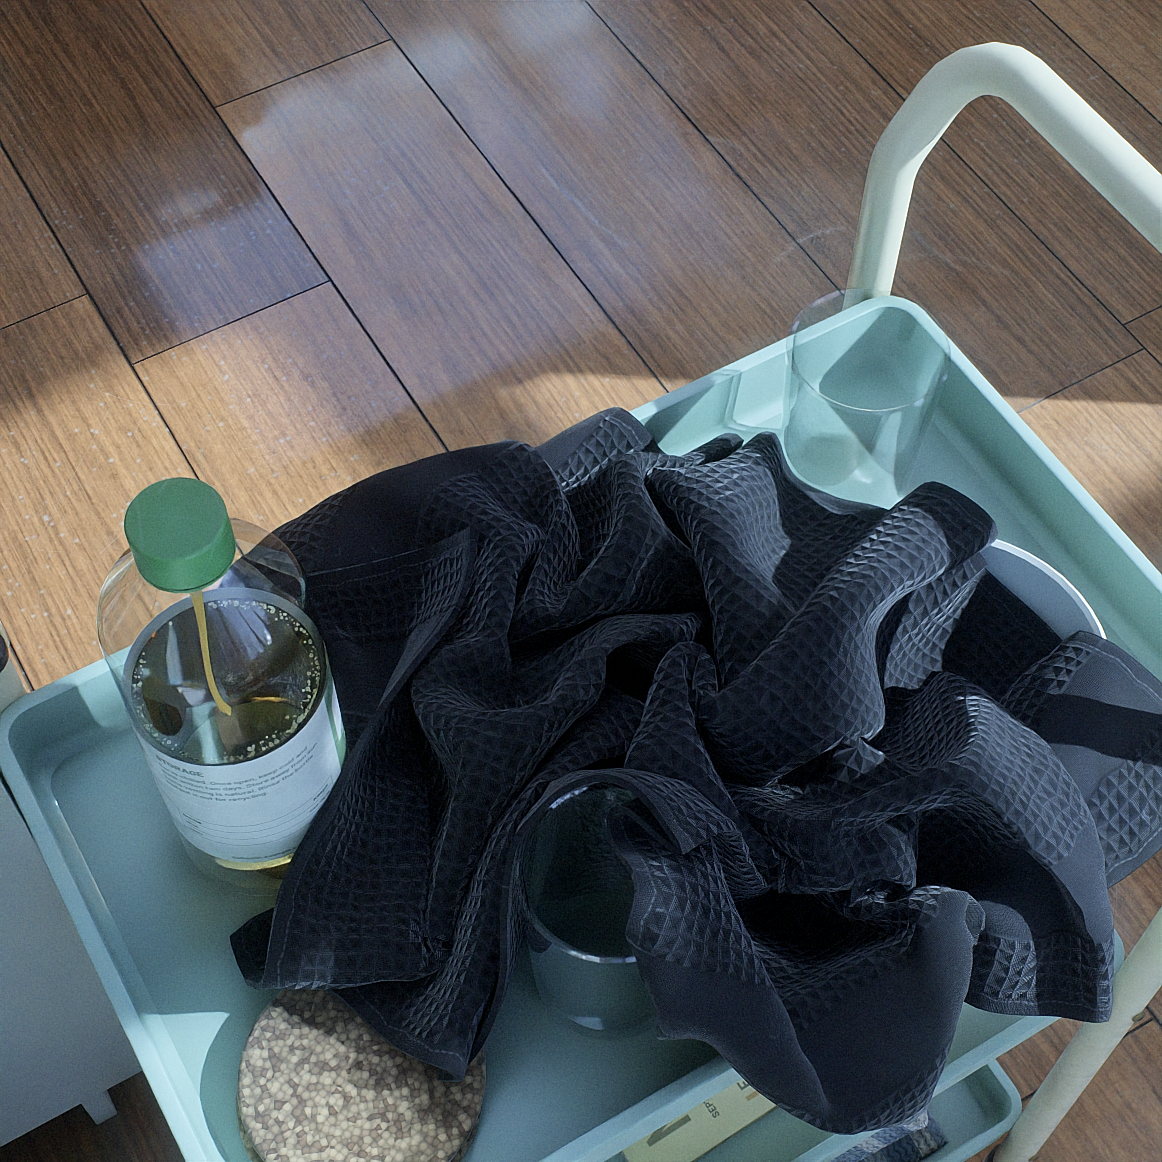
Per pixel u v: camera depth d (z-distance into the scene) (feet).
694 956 2.025
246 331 5.593
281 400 5.451
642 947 2.015
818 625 2.287
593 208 5.869
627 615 2.449
